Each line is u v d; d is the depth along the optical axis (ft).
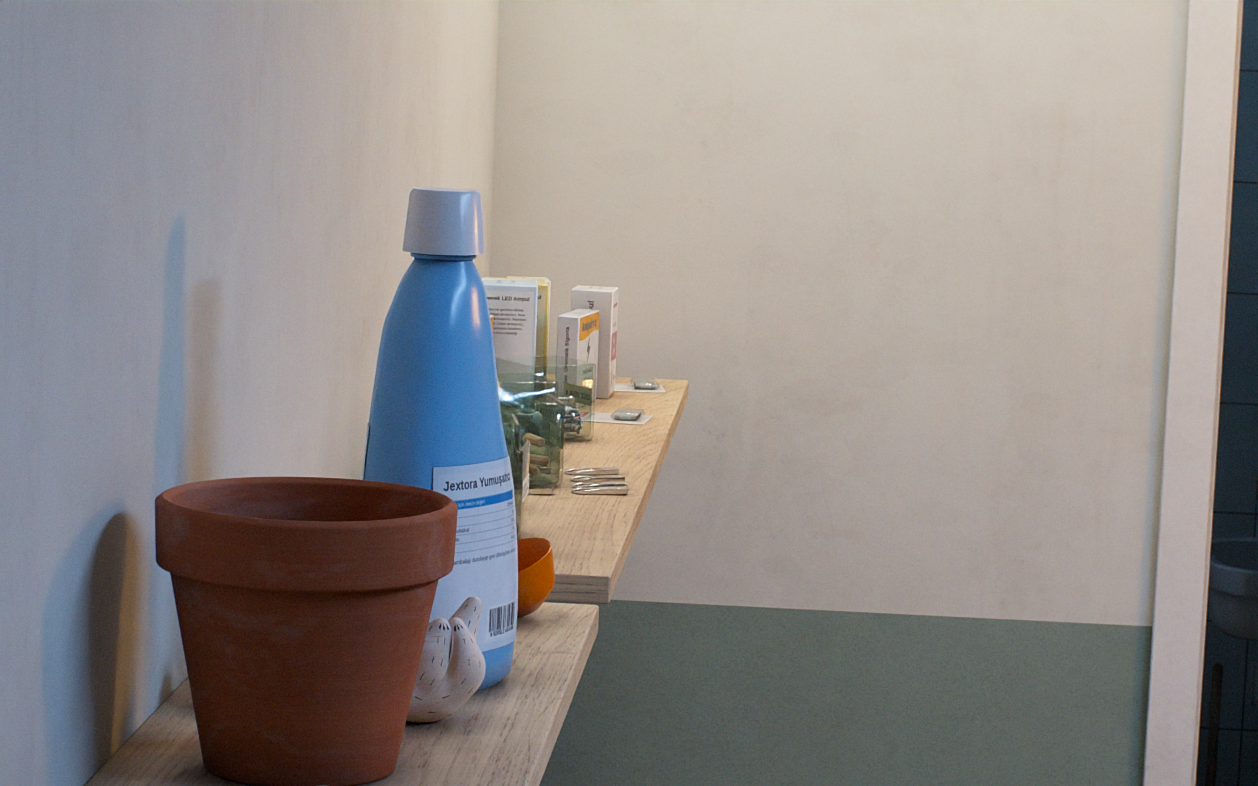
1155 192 11.721
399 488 5.912
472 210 6.335
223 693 5.613
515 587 6.524
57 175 5.213
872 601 11.952
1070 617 11.914
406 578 5.572
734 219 11.824
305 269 7.730
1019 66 11.700
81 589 5.524
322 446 8.123
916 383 11.852
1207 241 11.684
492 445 6.398
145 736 5.967
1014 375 11.827
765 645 11.994
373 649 5.596
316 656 5.555
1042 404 11.832
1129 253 11.751
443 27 10.178
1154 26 11.654
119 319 5.723
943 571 11.923
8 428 4.975
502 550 6.450
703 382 11.898
